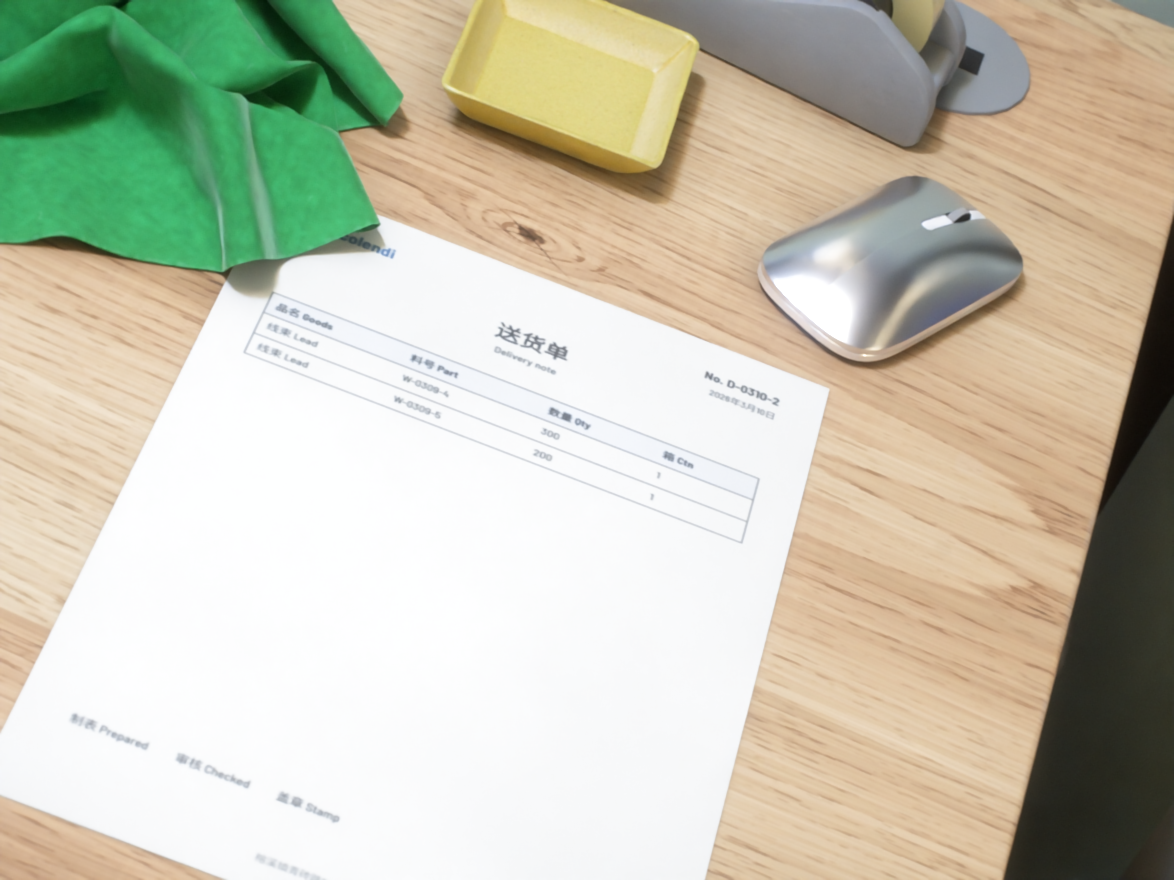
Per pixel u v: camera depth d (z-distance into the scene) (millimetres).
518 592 999
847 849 966
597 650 991
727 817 961
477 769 944
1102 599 1629
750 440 1080
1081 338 1174
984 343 1155
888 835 975
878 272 1130
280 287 1063
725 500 1056
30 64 1055
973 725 1019
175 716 924
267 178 1077
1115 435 1142
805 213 1177
